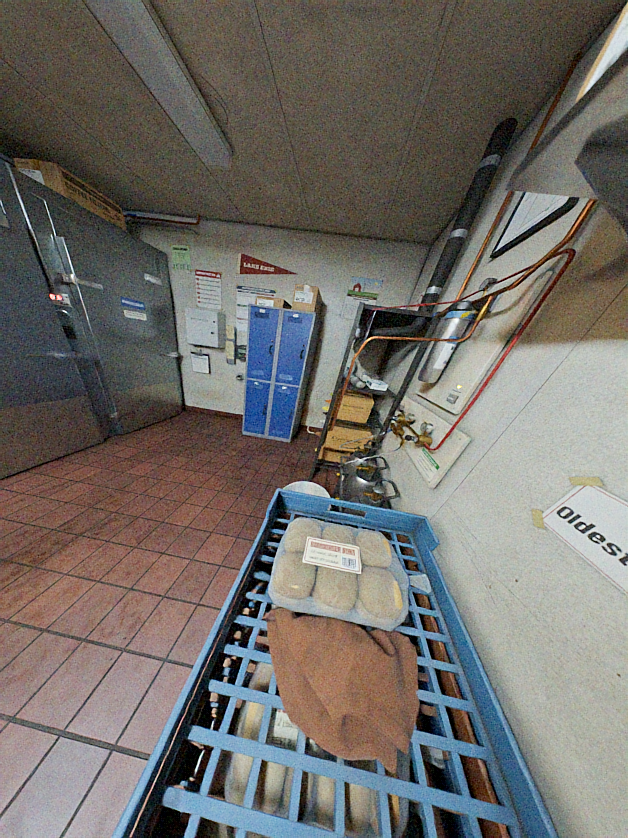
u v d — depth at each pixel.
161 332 1.973
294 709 0.316
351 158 1.002
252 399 2.024
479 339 0.657
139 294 1.680
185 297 2.035
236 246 1.782
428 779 0.327
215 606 0.794
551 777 0.273
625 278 0.347
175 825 0.389
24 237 1.056
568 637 0.294
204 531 1.089
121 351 1.669
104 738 0.513
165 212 1.711
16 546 0.895
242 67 0.726
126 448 1.705
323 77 0.721
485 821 0.296
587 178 0.235
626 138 0.213
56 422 1.392
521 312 0.525
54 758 0.482
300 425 2.578
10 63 0.817
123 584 0.820
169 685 0.603
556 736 0.279
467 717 0.365
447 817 0.344
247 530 1.131
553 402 0.404
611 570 0.271
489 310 0.635
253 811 0.246
